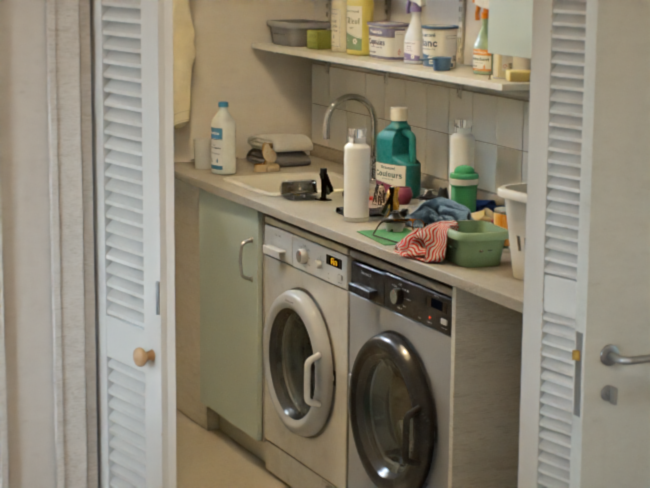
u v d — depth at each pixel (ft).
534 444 12.036
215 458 18.579
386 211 16.292
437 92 18.065
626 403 10.720
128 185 10.102
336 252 16.070
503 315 14.172
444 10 17.855
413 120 18.597
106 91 10.143
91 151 10.278
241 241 18.058
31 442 10.430
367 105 18.848
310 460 16.980
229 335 18.569
